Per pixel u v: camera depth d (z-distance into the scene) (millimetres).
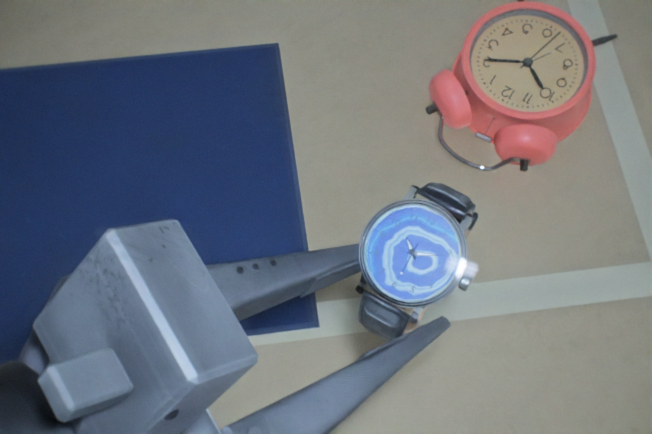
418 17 830
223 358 209
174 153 754
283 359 682
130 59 795
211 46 807
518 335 697
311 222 733
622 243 735
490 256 726
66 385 200
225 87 785
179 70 791
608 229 740
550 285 716
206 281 221
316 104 784
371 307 345
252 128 768
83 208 729
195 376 201
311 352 685
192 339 207
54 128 761
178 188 740
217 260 713
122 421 216
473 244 730
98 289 216
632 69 813
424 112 784
